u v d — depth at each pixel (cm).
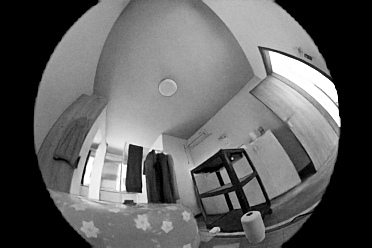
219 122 247.6
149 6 44.0
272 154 93.8
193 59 138.4
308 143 46.4
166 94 175.1
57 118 33.5
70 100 54.3
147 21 66.3
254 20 38.5
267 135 109.2
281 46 42.1
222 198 129.1
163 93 171.6
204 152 256.7
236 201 107.0
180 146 289.6
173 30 90.0
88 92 99.6
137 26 67.9
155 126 245.7
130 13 43.7
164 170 82.9
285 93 91.4
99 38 46.3
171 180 90.0
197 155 274.1
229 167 67.1
